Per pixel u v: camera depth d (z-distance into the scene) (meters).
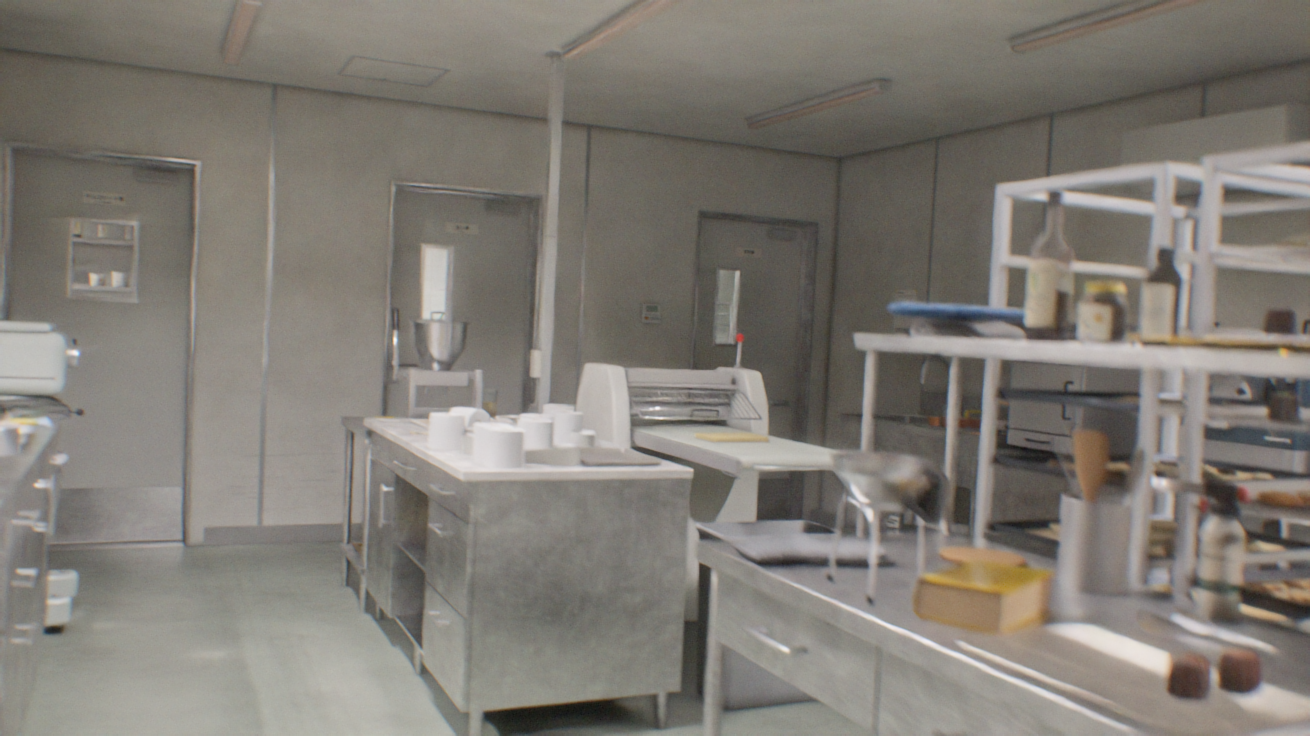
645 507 3.453
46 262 5.652
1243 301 4.679
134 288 5.825
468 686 3.256
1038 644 1.643
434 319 4.971
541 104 6.136
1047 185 2.406
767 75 5.175
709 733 2.303
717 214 7.078
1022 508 4.890
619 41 4.690
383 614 4.672
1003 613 1.684
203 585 5.085
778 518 7.570
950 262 6.398
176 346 5.930
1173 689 1.373
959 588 1.725
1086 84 5.039
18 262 5.600
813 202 7.385
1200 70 4.690
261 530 6.048
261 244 5.959
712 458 3.745
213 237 5.858
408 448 3.847
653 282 6.935
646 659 3.488
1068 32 4.074
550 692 3.360
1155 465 2.548
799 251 7.508
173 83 5.732
